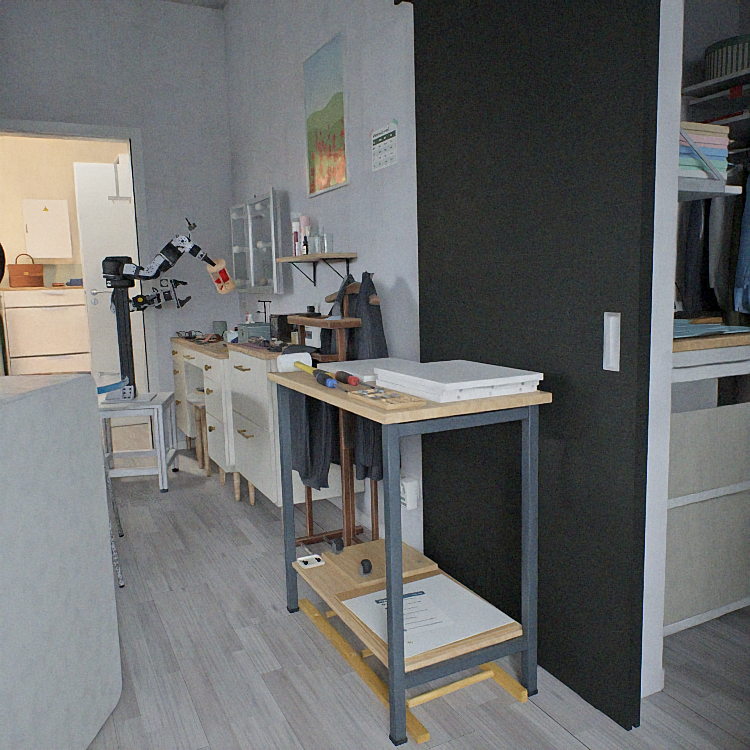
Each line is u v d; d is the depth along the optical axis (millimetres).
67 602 1520
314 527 3031
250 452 3070
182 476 3895
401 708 1590
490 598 2082
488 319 1967
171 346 4450
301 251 3217
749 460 1993
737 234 3325
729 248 3419
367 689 1820
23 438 1360
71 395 1557
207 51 4345
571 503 1719
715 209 3366
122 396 3657
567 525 1740
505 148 1831
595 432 1622
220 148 4449
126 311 3629
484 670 1883
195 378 4141
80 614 1578
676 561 1874
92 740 1625
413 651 1651
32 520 1386
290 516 2211
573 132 1601
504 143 1832
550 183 1686
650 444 1660
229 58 4313
